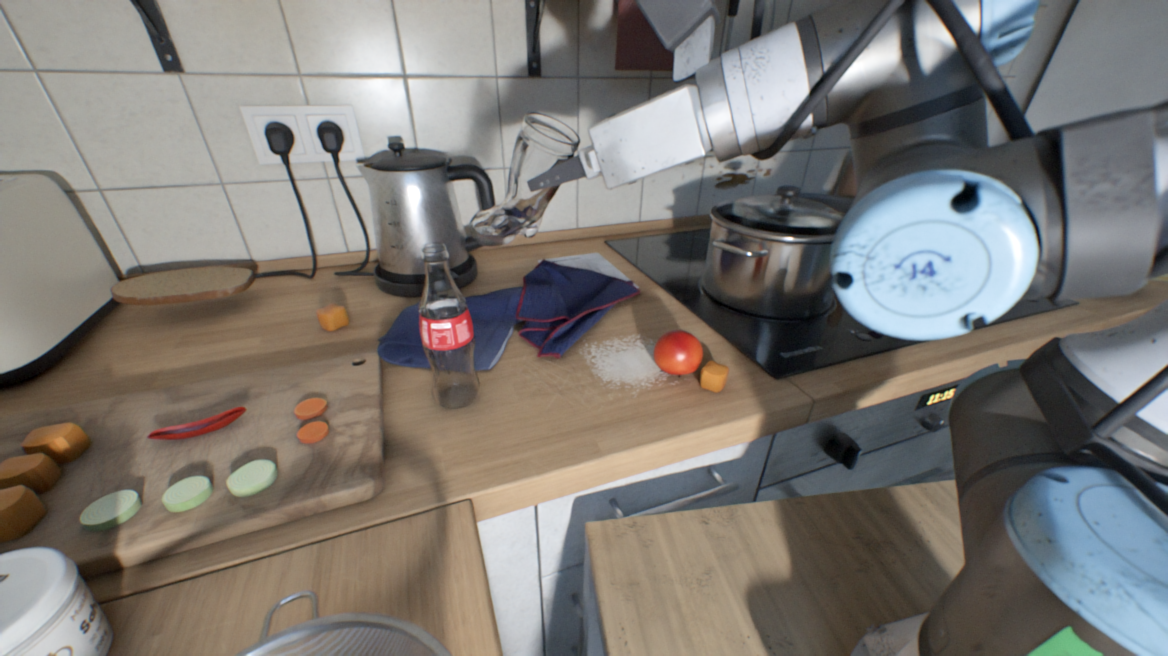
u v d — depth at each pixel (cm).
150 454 40.0
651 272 80.3
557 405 49.0
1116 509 19.1
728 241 65.0
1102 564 17.0
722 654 32.6
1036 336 62.9
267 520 35.3
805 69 24.8
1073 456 22.6
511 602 52.2
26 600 24.2
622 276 79.5
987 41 22.2
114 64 61.5
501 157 84.4
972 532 23.9
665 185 99.4
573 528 49.4
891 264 17.2
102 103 62.8
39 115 61.4
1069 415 23.6
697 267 82.5
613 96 86.3
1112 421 21.7
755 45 26.2
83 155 64.7
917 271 16.8
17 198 53.5
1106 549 17.5
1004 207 15.0
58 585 25.0
